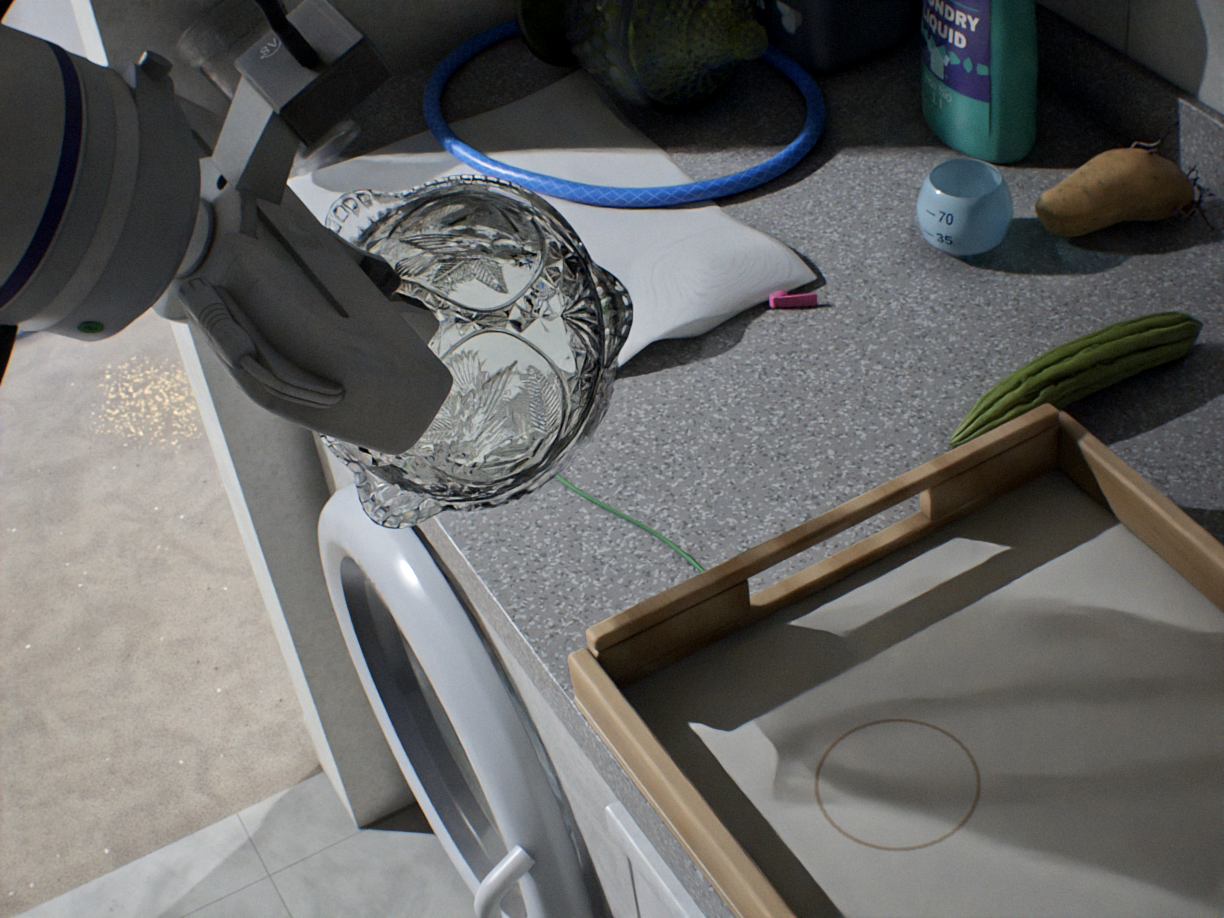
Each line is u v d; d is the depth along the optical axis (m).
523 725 1.292
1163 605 0.919
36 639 2.289
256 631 2.263
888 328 1.157
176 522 2.432
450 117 1.409
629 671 0.910
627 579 1.014
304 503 1.705
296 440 1.657
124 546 2.406
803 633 0.932
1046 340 1.133
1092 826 0.822
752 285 1.188
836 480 1.057
